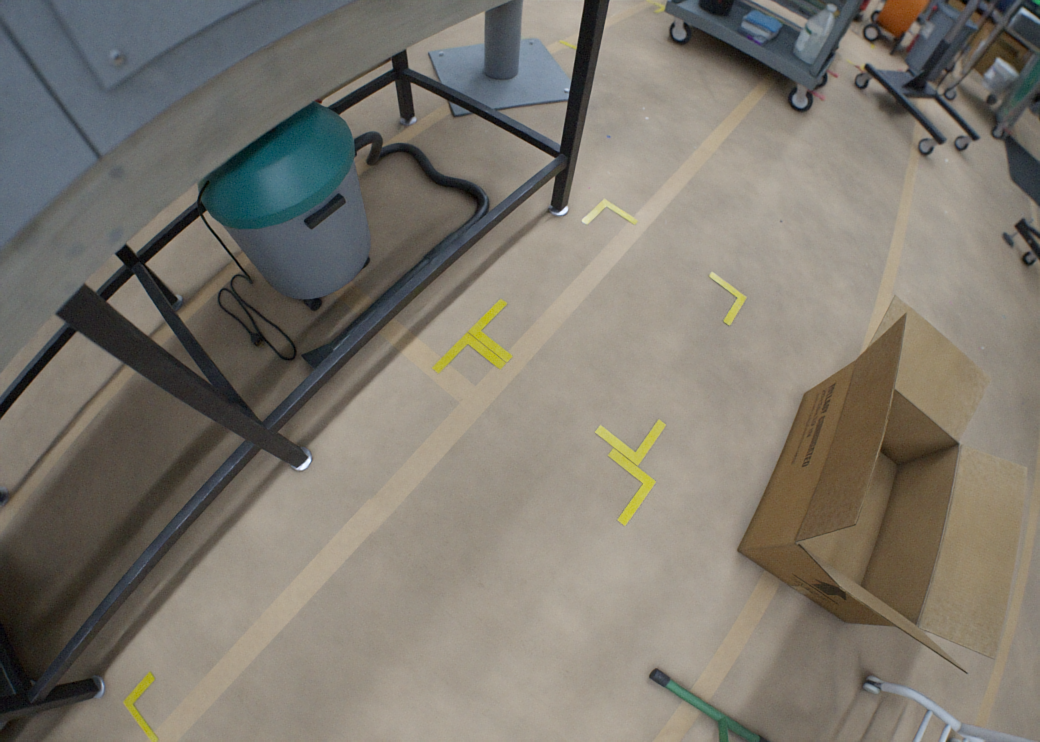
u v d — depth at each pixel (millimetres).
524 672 876
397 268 1276
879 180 1633
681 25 1835
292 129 793
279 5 315
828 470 806
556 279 1285
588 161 1497
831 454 832
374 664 864
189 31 266
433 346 1182
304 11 339
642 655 896
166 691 775
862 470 667
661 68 1810
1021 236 1643
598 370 1177
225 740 748
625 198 1432
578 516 1025
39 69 192
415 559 967
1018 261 1549
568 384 1157
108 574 871
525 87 1649
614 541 1003
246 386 1109
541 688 862
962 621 645
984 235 1588
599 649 901
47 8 172
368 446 1067
